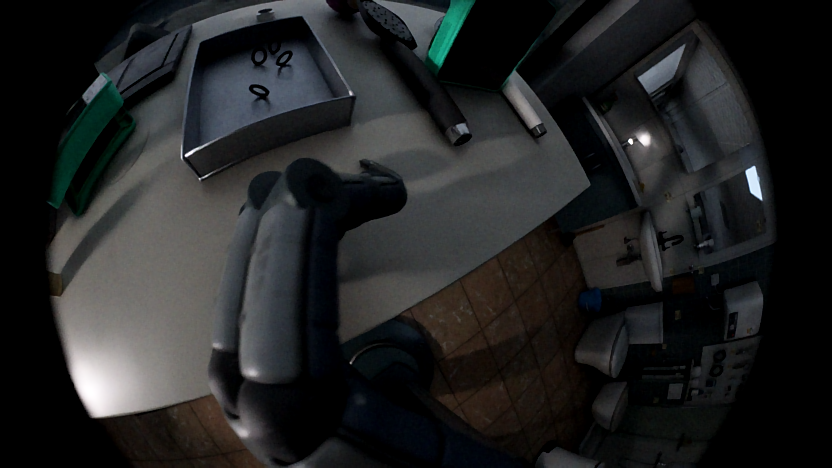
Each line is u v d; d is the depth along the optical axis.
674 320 0.841
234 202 0.104
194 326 0.076
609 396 1.158
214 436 0.452
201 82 0.099
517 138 0.229
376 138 0.153
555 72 0.730
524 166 0.216
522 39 0.158
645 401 0.907
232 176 0.107
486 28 0.141
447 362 1.025
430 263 0.142
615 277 1.402
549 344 1.327
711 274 0.515
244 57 0.123
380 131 0.156
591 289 1.666
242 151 0.103
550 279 1.486
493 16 0.127
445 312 1.098
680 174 0.676
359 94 0.160
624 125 0.960
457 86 0.216
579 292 1.629
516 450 0.989
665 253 0.921
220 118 0.105
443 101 0.161
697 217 0.611
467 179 0.175
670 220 0.840
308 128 0.125
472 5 0.113
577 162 0.298
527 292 1.353
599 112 0.979
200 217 0.093
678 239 0.796
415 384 0.750
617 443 1.093
